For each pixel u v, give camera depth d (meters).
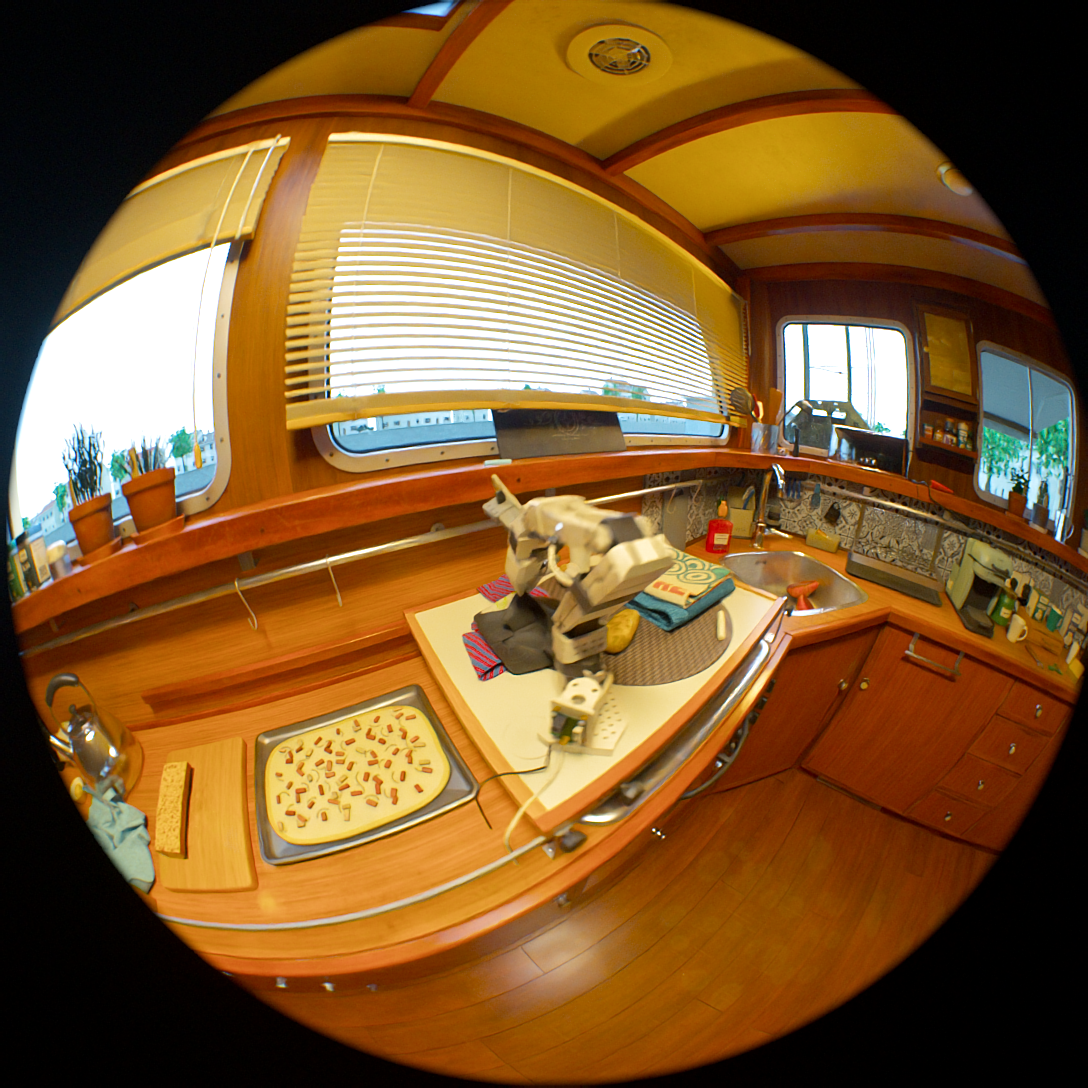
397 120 0.220
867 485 0.847
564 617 0.298
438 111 0.240
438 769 0.345
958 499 0.514
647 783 0.325
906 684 0.537
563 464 0.605
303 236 0.262
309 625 0.444
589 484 0.755
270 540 0.330
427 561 0.561
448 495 0.484
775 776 0.932
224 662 0.341
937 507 0.627
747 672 0.495
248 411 0.351
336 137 0.162
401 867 0.207
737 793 0.912
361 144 0.205
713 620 0.504
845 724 0.722
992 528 0.401
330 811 0.245
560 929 0.490
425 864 0.218
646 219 0.710
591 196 0.528
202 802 0.150
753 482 1.328
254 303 0.286
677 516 1.005
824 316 0.895
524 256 0.520
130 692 0.177
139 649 0.209
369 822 0.249
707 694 0.345
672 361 0.893
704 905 0.499
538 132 0.389
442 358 0.509
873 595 0.675
